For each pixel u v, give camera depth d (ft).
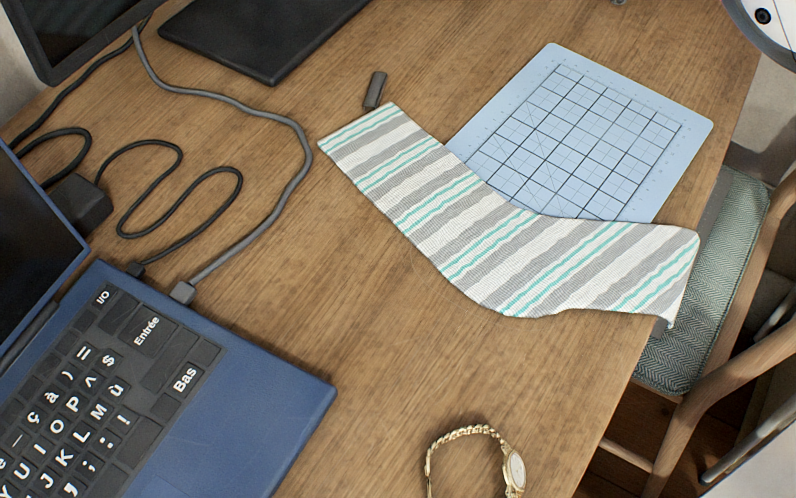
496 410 1.500
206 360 1.530
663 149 1.904
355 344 1.602
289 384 1.498
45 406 1.473
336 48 2.197
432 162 1.876
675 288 1.658
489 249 1.714
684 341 2.601
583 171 1.863
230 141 1.978
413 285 1.687
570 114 1.987
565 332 1.602
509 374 1.547
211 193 1.870
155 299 1.628
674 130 1.945
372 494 1.402
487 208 1.783
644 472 3.767
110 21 1.721
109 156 1.964
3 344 1.521
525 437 1.462
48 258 1.586
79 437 1.427
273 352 1.595
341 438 1.474
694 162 1.889
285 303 1.669
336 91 2.081
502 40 2.200
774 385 3.512
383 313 1.646
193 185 1.872
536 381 1.535
